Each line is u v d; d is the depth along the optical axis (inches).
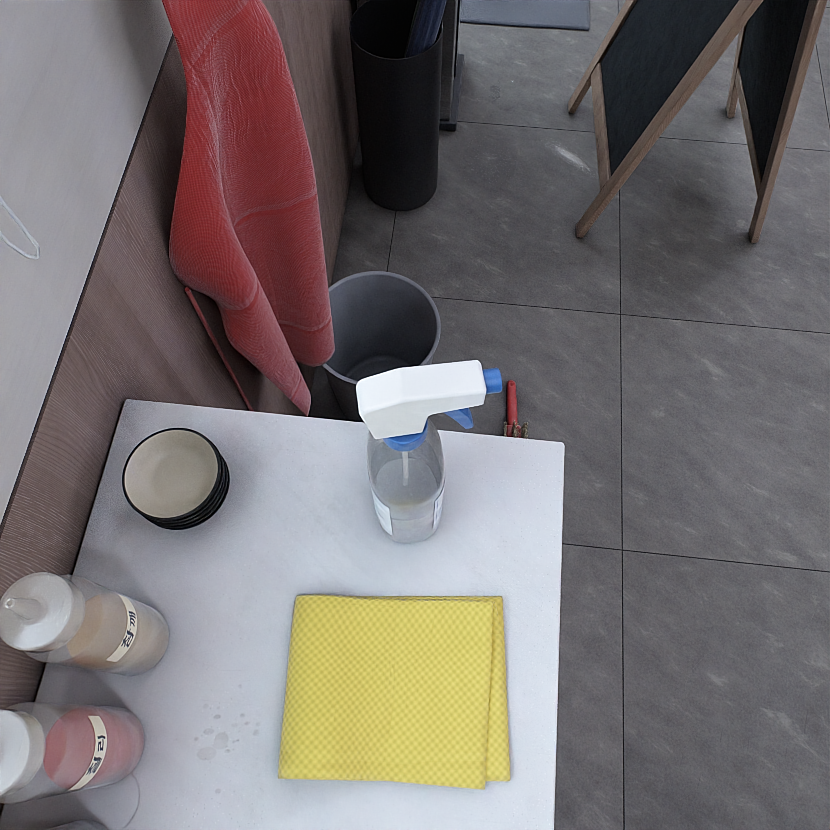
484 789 22.60
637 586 59.57
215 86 27.83
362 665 23.91
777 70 60.25
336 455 27.46
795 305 70.51
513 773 23.05
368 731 23.15
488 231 74.21
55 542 24.52
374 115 64.07
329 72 61.07
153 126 28.83
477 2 87.91
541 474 27.13
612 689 56.35
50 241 22.46
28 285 21.55
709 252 73.08
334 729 22.69
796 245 73.40
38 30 20.80
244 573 25.66
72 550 25.72
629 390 66.83
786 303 70.61
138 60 27.03
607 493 62.81
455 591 25.38
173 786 22.93
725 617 58.54
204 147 28.39
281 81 30.06
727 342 68.86
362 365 67.77
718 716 55.54
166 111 29.90
